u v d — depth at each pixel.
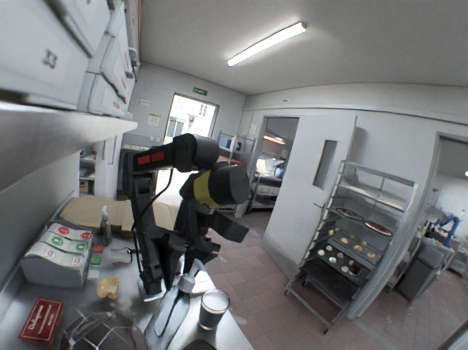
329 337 0.973
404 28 0.508
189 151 0.271
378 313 1.177
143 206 0.418
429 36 0.429
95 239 0.561
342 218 1.569
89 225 0.571
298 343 0.937
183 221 0.254
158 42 1.685
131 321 0.308
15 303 0.157
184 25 1.293
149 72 2.489
